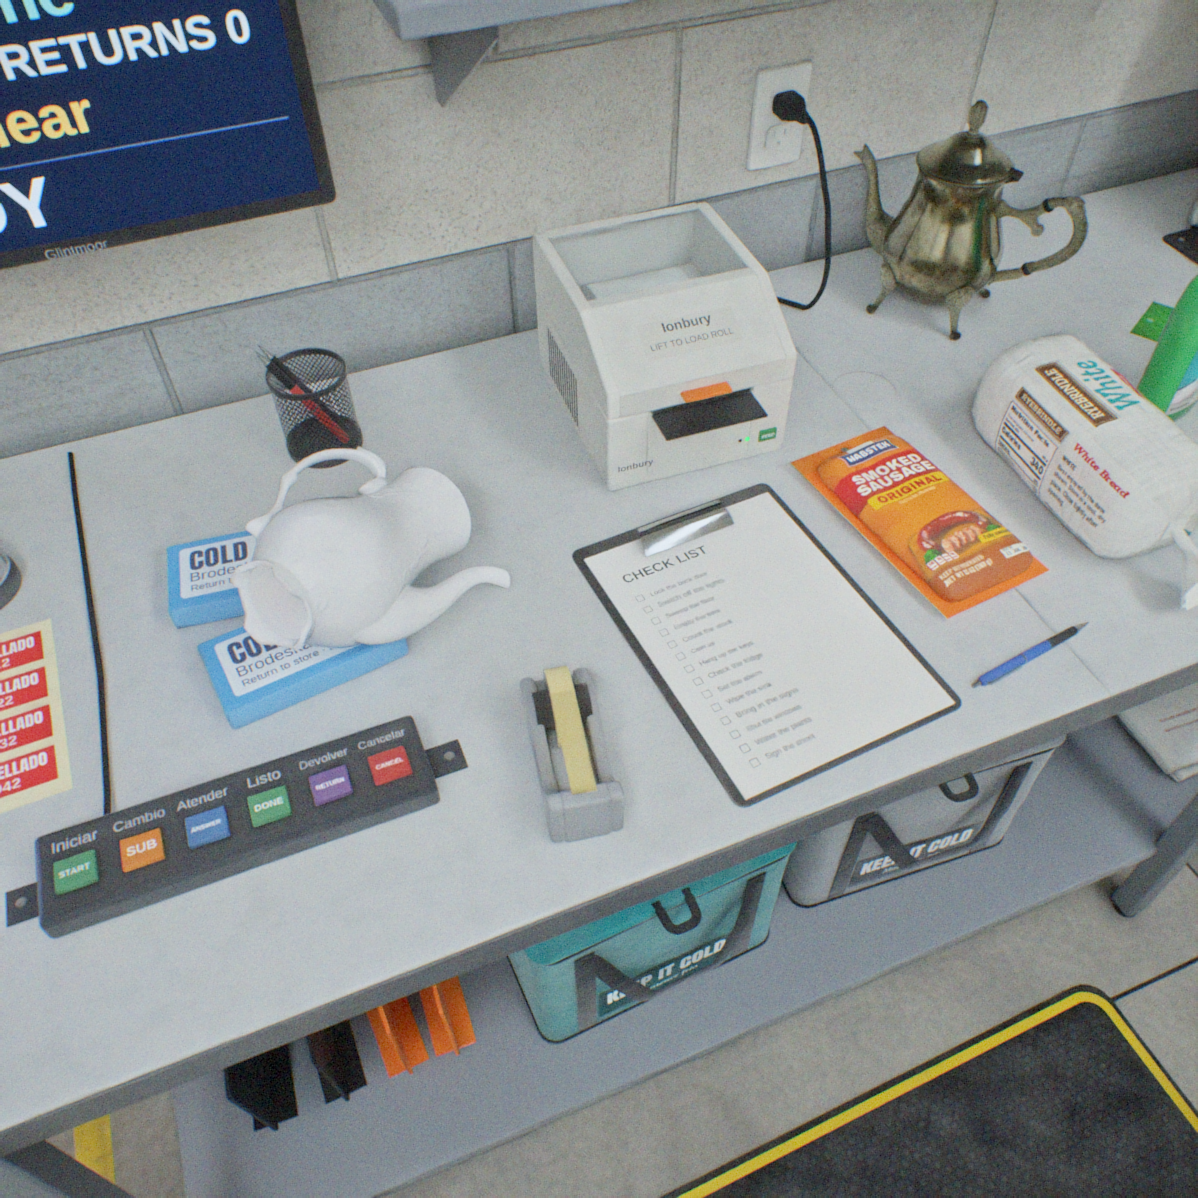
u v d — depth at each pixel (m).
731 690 0.893
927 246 1.171
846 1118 1.491
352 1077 1.356
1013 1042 1.556
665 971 1.366
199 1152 1.303
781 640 0.929
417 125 1.039
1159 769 1.652
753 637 0.931
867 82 1.203
